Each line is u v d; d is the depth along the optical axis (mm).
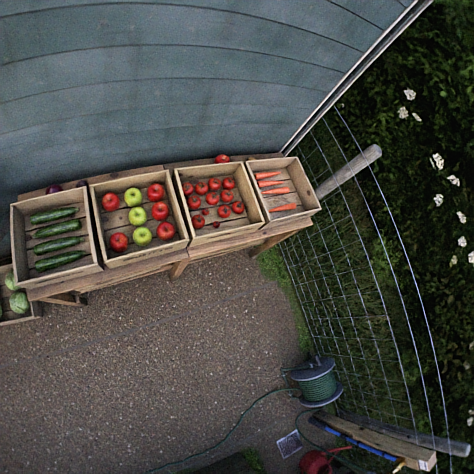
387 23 572
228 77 706
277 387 1699
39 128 564
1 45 279
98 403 1219
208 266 1779
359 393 1900
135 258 839
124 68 527
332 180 1340
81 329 1323
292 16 519
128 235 899
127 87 596
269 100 890
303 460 1539
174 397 1419
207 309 1686
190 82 677
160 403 1372
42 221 743
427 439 1014
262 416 1587
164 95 688
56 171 788
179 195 936
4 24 245
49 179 806
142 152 937
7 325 1112
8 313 1130
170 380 1447
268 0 454
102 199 838
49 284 736
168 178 911
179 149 1021
